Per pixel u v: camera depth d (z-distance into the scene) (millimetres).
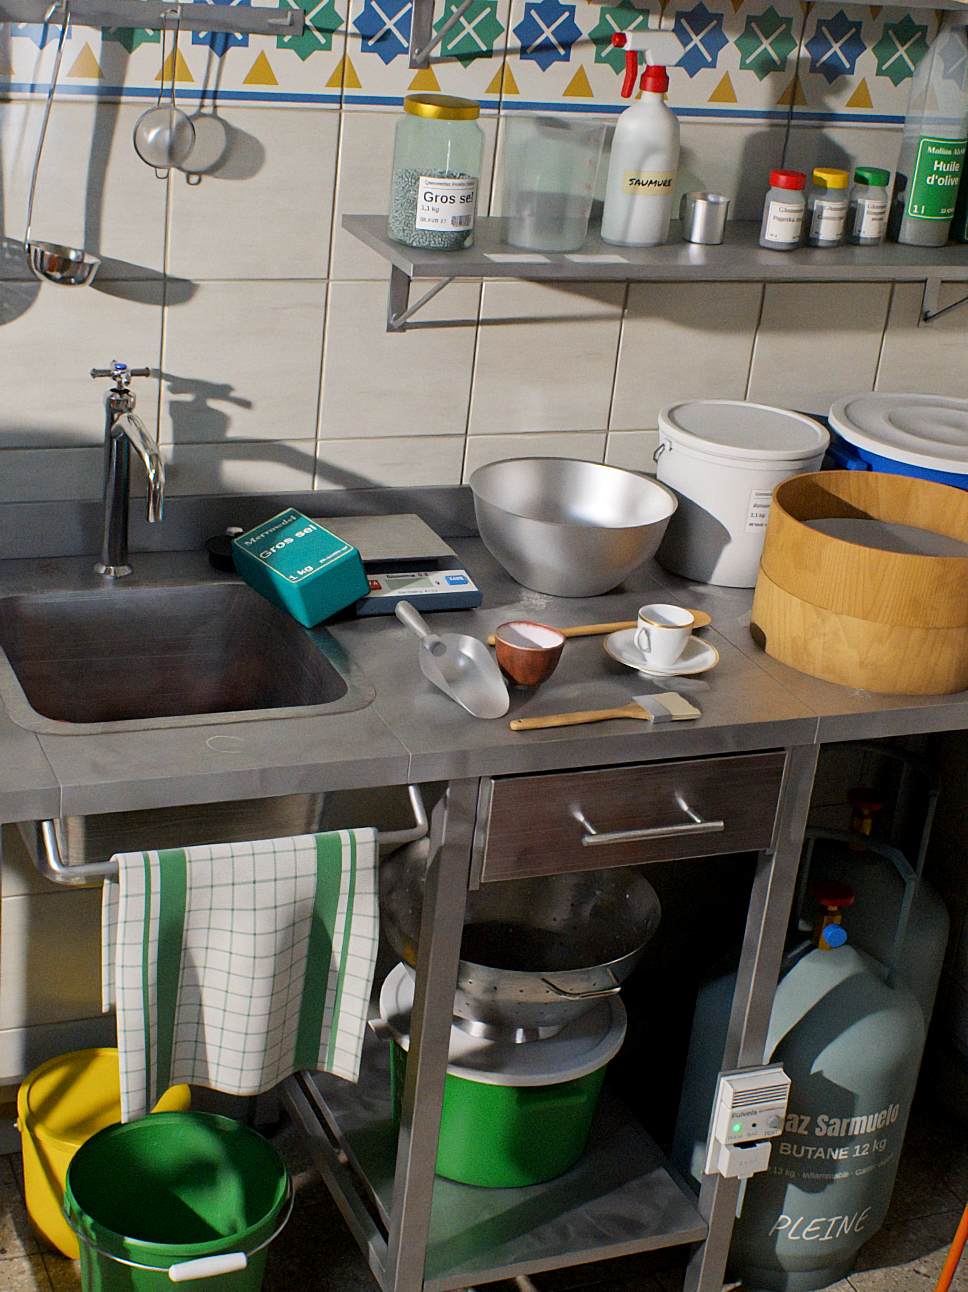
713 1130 2596
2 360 2478
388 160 2563
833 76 2752
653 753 2321
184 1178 2652
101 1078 2800
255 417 2631
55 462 2554
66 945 2830
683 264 2507
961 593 2431
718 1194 2655
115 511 2521
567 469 2772
